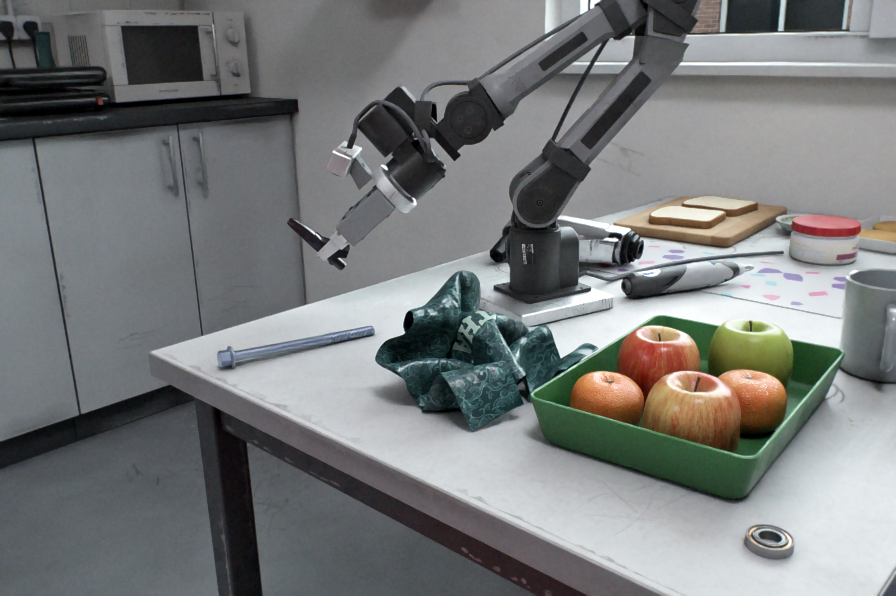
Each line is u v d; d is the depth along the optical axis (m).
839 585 0.509
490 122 0.957
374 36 2.284
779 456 0.665
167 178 2.342
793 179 1.594
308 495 2.048
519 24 1.945
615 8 0.927
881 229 1.357
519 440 0.701
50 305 2.166
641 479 0.635
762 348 0.733
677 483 0.624
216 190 2.465
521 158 2.034
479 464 0.663
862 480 0.627
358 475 0.696
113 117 2.160
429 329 0.771
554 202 0.977
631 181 1.839
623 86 0.956
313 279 2.747
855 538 0.556
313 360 0.887
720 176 1.694
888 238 1.285
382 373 0.849
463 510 0.613
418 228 2.344
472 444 0.696
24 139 2.042
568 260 1.042
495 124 0.965
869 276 0.838
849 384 0.798
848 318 0.809
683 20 0.913
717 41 1.694
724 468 0.588
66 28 2.473
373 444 0.699
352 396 0.795
